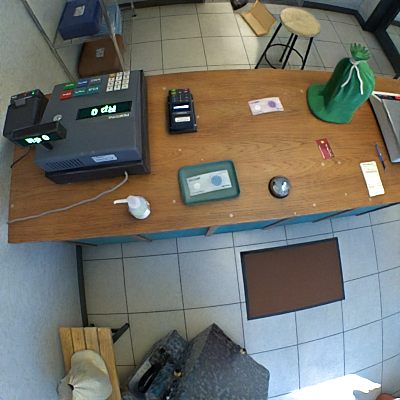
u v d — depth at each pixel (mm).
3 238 907
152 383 988
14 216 841
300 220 1504
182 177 876
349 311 1664
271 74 990
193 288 1703
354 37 2294
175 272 1725
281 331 1637
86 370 1031
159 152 901
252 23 2258
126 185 873
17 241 820
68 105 761
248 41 2195
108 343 1208
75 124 715
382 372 1535
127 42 2175
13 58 969
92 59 1742
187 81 972
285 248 1767
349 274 1728
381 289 1698
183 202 847
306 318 1657
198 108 944
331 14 2372
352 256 1758
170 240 1773
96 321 1634
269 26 2171
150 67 2100
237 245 1772
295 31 1433
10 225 833
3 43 870
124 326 1555
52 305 1216
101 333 1219
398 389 1484
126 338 1614
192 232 1420
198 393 931
